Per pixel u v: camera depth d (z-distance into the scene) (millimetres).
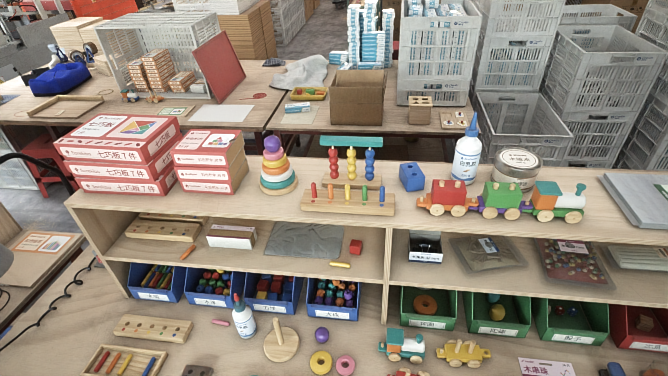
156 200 917
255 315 1096
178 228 1094
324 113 2253
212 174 883
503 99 2555
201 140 896
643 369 919
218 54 2521
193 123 2228
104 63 2943
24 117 2419
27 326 1103
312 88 2516
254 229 1051
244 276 1177
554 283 900
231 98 2511
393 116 2176
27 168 2898
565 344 980
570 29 2456
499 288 896
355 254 1007
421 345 938
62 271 2312
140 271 1179
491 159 2134
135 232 1089
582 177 910
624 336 933
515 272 932
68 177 2859
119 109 2451
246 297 1088
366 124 2092
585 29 2662
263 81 2743
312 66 2844
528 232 769
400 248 1017
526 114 2529
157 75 2556
